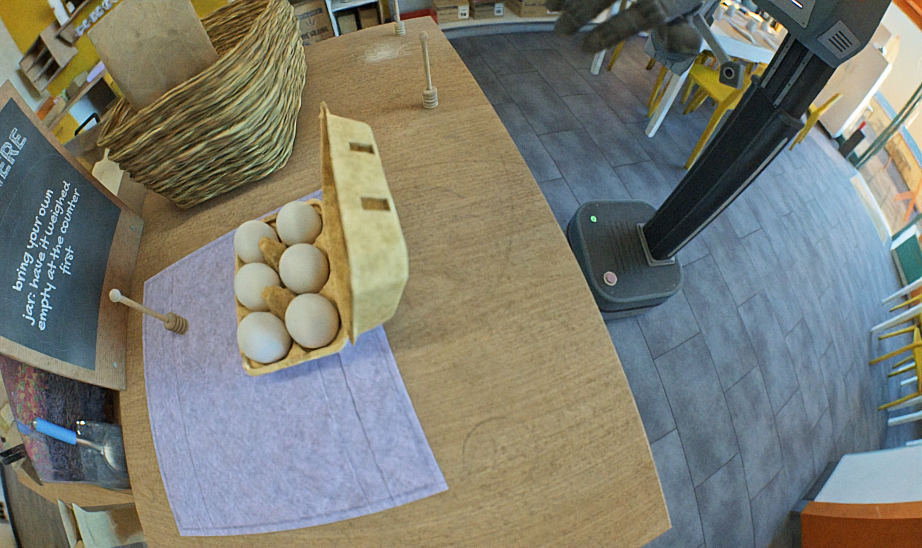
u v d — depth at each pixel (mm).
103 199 238
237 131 258
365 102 402
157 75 189
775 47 994
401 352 261
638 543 179
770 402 913
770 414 889
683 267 1211
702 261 1223
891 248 1242
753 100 421
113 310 239
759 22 1324
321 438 226
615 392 242
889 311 976
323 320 217
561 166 1439
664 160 1483
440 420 237
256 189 341
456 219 316
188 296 279
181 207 333
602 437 227
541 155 1468
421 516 202
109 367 207
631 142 1531
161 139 218
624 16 111
